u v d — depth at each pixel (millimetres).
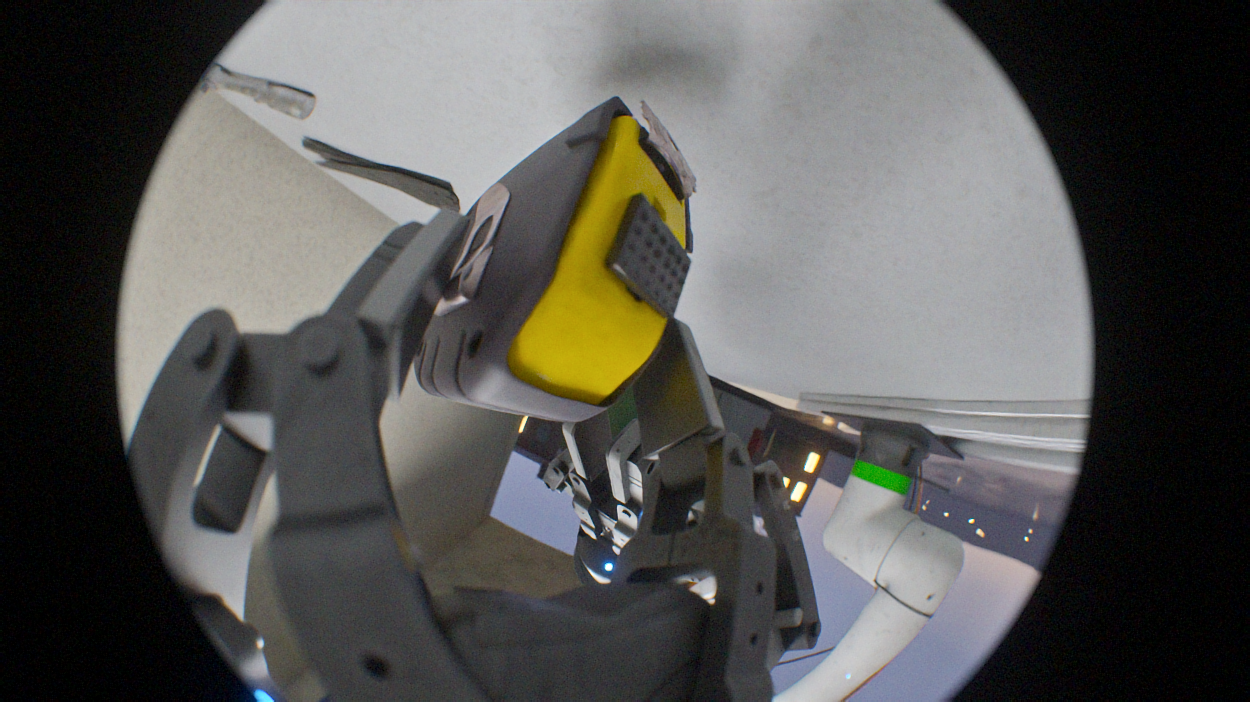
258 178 158
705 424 58
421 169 236
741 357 532
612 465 103
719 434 66
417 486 1139
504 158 189
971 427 121
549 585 1876
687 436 62
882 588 164
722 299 310
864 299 159
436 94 115
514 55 84
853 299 168
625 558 53
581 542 178
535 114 131
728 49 56
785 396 723
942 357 133
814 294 198
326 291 459
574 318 51
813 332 265
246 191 144
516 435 2540
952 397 162
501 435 2161
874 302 153
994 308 52
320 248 396
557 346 54
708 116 96
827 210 112
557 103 118
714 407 63
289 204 264
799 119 72
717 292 298
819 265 160
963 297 74
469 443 1622
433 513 1364
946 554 100
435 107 130
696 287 312
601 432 129
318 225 364
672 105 98
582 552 171
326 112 113
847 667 106
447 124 151
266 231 234
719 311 351
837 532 311
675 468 63
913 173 53
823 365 340
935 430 193
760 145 99
